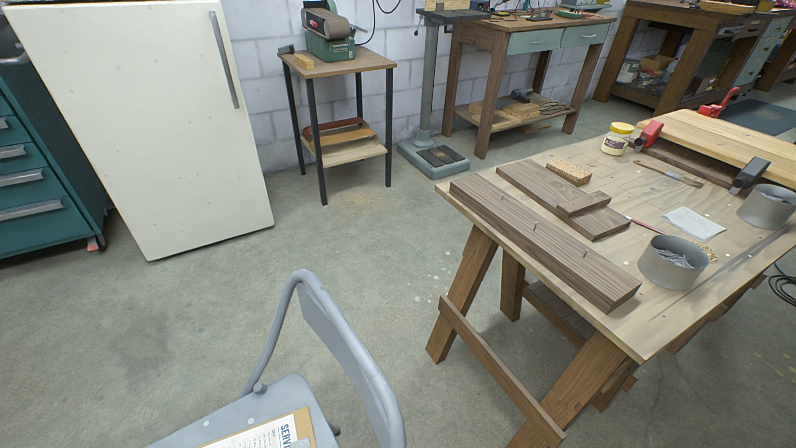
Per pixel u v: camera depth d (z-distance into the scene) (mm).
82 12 1114
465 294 1178
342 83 2337
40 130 1383
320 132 2315
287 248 1836
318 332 715
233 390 1256
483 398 1260
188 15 1247
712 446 1159
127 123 1332
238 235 1839
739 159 992
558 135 3036
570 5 2811
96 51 1180
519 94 3041
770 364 1397
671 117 1229
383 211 2111
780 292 1688
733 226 865
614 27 3375
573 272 676
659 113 3282
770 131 3218
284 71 1985
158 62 1278
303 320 1494
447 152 2525
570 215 832
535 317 1541
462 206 897
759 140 1099
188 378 1285
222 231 1777
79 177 1618
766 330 1523
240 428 740
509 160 2658
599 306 650
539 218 804
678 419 1223
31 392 1230
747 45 3317
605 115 3432
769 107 3723
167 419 1175
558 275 710
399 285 1662
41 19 1079
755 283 1422
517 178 976
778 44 5202
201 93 1399
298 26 2021
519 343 1438
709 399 1281
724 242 816
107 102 1268
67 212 1529
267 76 2085
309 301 671
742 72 3494
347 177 2400
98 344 1380
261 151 2317
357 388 624
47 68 1144
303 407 774
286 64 1966
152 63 1271
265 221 1871
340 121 2260
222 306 1538
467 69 2783
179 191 1564
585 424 1201
